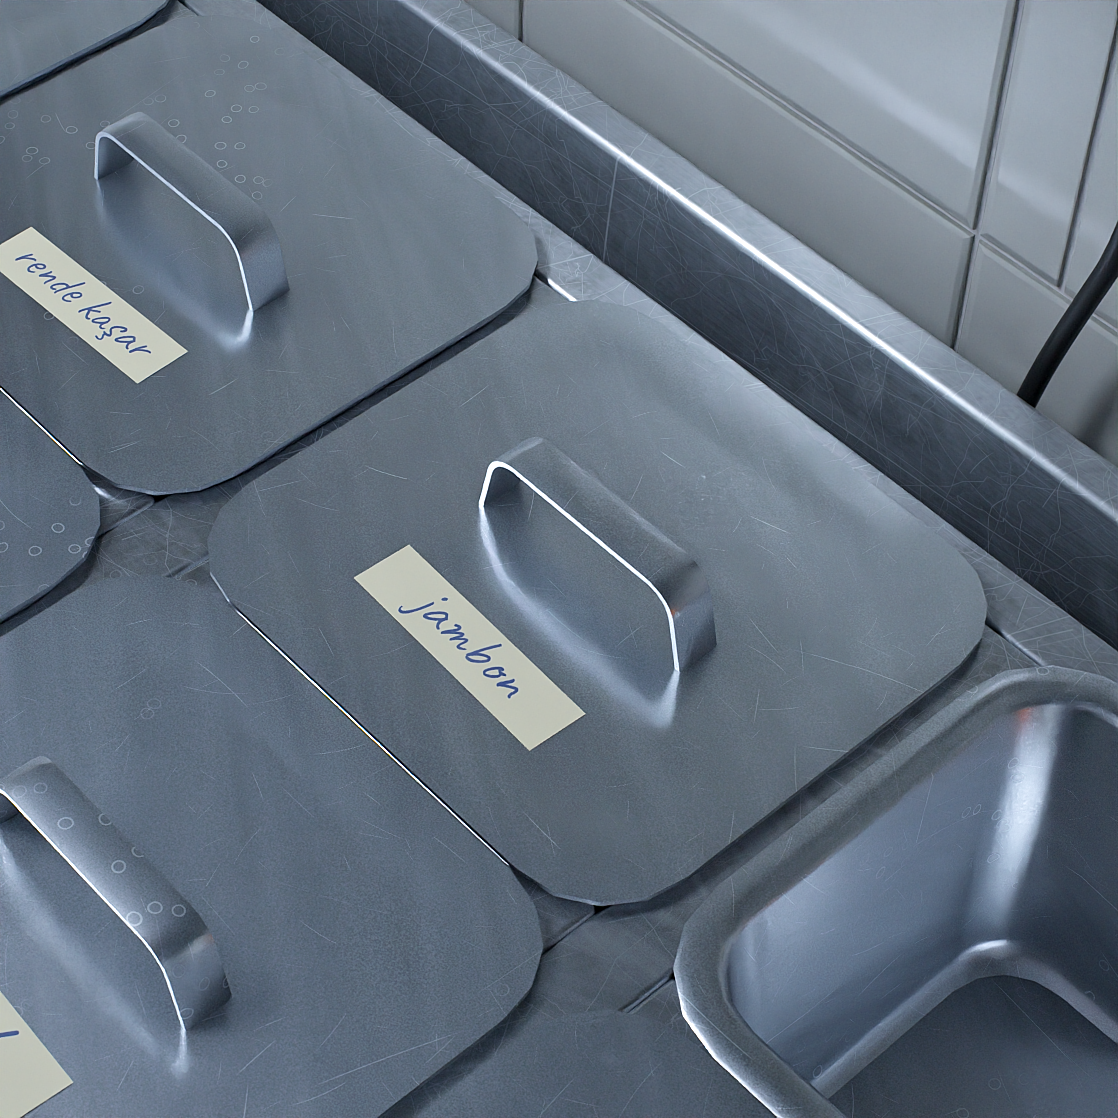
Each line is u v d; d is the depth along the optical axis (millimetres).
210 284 789
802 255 783
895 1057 736
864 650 703
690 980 636
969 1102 727
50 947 636
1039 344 779
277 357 769
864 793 673
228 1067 616
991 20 723
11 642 697
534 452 711
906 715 694
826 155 810
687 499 736
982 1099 728
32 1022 622
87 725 680
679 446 750
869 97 780
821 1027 713
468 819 663
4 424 749
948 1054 737
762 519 732
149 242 800
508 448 748
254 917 643
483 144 868
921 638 705
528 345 774
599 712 687
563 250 808
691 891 656
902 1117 724
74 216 807
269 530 725
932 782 681
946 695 699
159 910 613
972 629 708
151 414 753
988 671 704
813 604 713
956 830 708
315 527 726
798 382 801
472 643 700
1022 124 735
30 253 795
